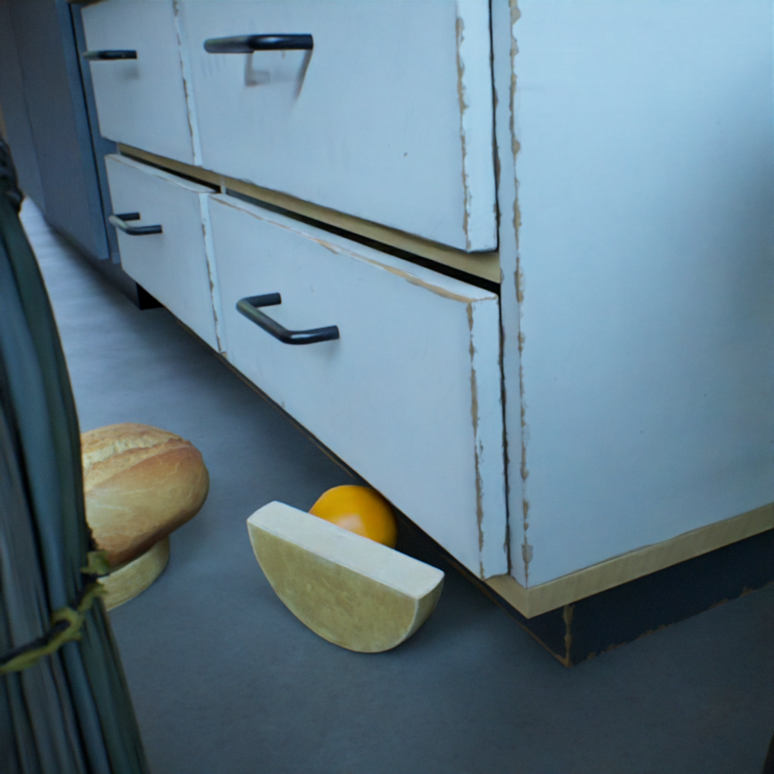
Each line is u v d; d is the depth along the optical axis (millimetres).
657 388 538
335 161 590
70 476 238
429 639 618
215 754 519
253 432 972
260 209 780
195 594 676
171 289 1086
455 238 474
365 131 542
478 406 493
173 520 676
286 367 761
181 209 969
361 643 598
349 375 641
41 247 2005
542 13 439
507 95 446
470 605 656
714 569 636
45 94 1555
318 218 693
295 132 641
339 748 521
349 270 604
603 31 459
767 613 639
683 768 502
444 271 1001
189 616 649
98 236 1393
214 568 711
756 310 565
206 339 984
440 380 520
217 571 707
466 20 435
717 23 495
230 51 614
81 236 1508
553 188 467
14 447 213
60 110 1441
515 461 507
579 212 479
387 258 575
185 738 532
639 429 539
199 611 655
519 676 579
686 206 515
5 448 211
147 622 644
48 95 1526
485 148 457
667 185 505
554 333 489
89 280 1684
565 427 509
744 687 565
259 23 661
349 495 667
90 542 268
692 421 560
